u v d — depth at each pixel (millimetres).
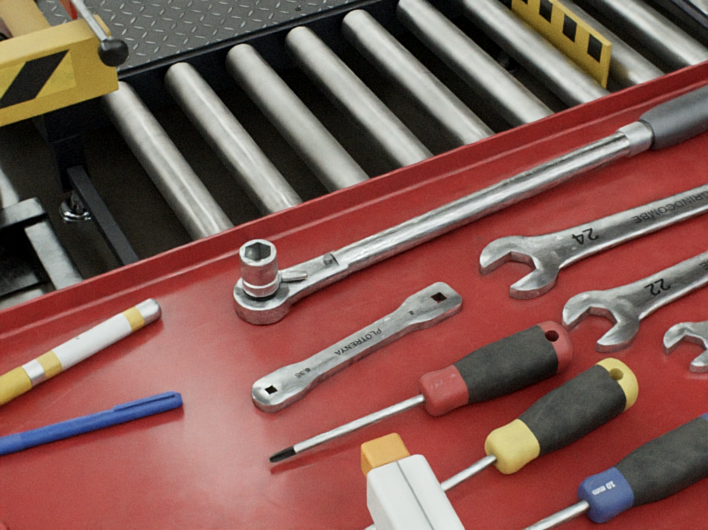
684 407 784
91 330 815
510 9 2430
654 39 2177
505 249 879
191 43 2145
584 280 869
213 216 1810
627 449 760
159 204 2249
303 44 2144
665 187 942
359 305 853
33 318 839
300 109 2000
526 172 921
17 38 1394
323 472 749
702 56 2107
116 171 2319
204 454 760
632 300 842
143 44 2144
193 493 739
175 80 2075
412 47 2614
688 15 2205
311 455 759
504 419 778
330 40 2256
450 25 2179
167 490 740
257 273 815
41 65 1386
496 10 2215
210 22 2194
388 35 2159
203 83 2061
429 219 886
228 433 772
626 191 939
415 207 927
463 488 740
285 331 835
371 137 1984
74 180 2117
